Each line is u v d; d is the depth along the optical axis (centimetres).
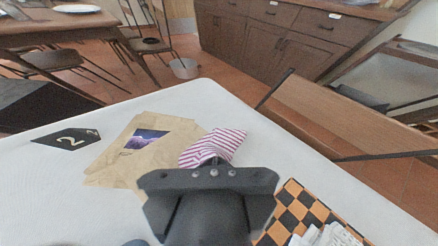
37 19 61.8
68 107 74.1
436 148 18.1
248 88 148.3
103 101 113.5
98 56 171.1
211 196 7.7
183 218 6.7
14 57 62.7
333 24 73.3
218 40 156.5
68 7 74.3
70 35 67.8
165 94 32.1
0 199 16.8
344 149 103.2
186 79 151.1
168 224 7.2
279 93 32.3
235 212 7.1
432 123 84.1
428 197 83.7
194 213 6.7
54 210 16.5
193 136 25.1
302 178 21.4
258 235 7.2
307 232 16.5
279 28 96.0
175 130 25.4
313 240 15.9
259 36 112.7
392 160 99.8
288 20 88.1
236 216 6.9
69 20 64.1
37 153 21.0
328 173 21.9
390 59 91.3
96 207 17.0
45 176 18.9
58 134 18.8
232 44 143.9
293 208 18.5
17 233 14.9
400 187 86.6
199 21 158.2
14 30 54.5
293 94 29.6
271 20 96.1
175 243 5.3
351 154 100.6
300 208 18.6
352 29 69.3
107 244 14.9
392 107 109.1
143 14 235.6
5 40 57.9
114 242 15.0
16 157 20.3
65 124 24.1
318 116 28.2
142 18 239.7
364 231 17.4
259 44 118.3
